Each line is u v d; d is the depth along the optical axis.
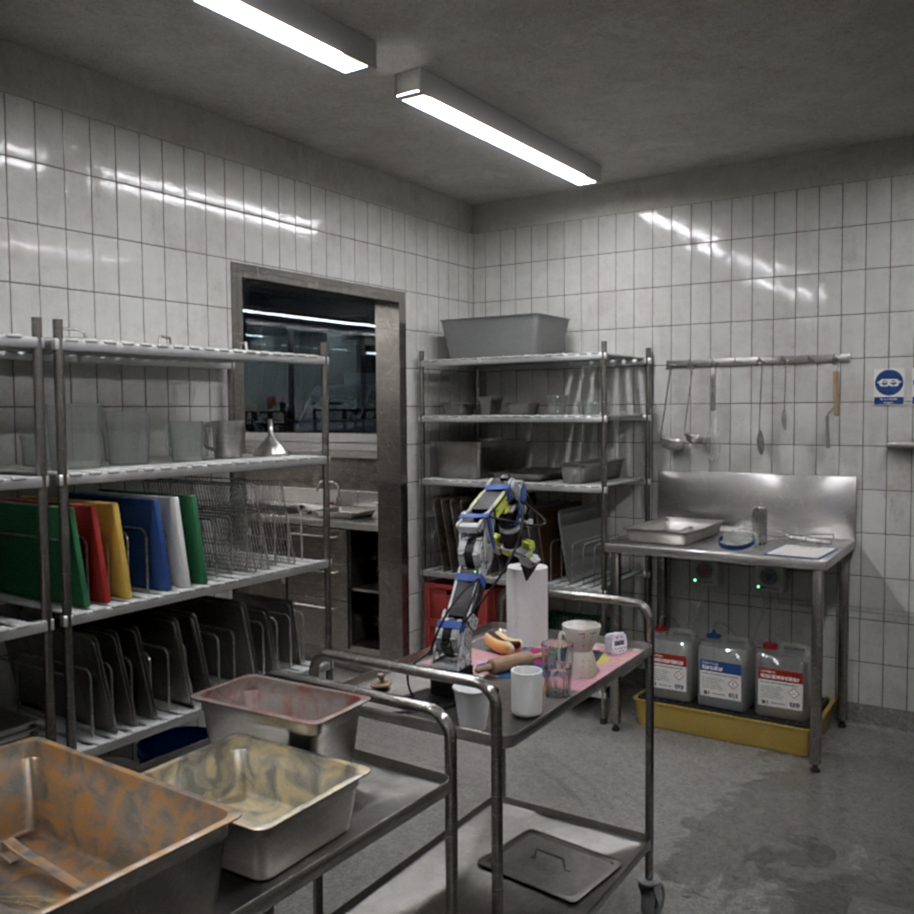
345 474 5.891
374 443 5.757
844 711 4.172
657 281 4.646
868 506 4.136
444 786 1.600
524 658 2.379
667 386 4.544
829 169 4.156
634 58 3.068
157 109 3.367
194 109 3.514
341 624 5.059
